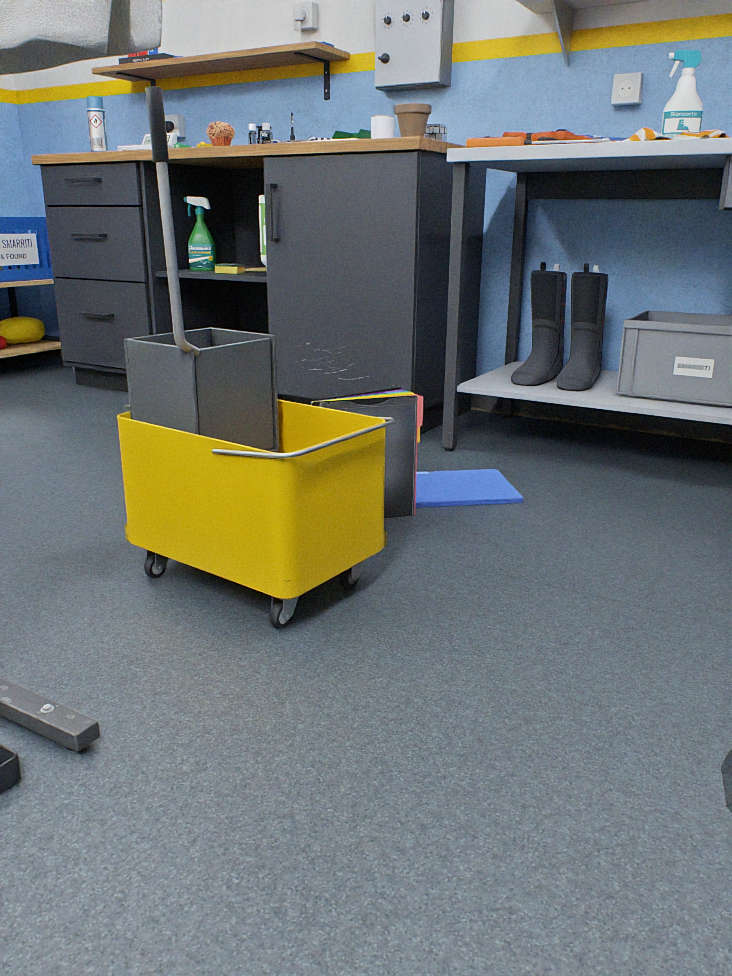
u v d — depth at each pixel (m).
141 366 1.459
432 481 2.127
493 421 2.852
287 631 1.388
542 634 1.385
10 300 3.886
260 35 3.043
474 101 2.704
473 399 3.012
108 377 3.316
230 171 3.251
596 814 0.965
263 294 3.351
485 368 2.952
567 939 0.797
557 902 0.840
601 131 2.529
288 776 1.027
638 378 2.250
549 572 1.630
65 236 3.121
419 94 2.794
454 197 2.239
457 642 1.356
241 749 1.078
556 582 1.585
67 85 3.602
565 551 1.734
